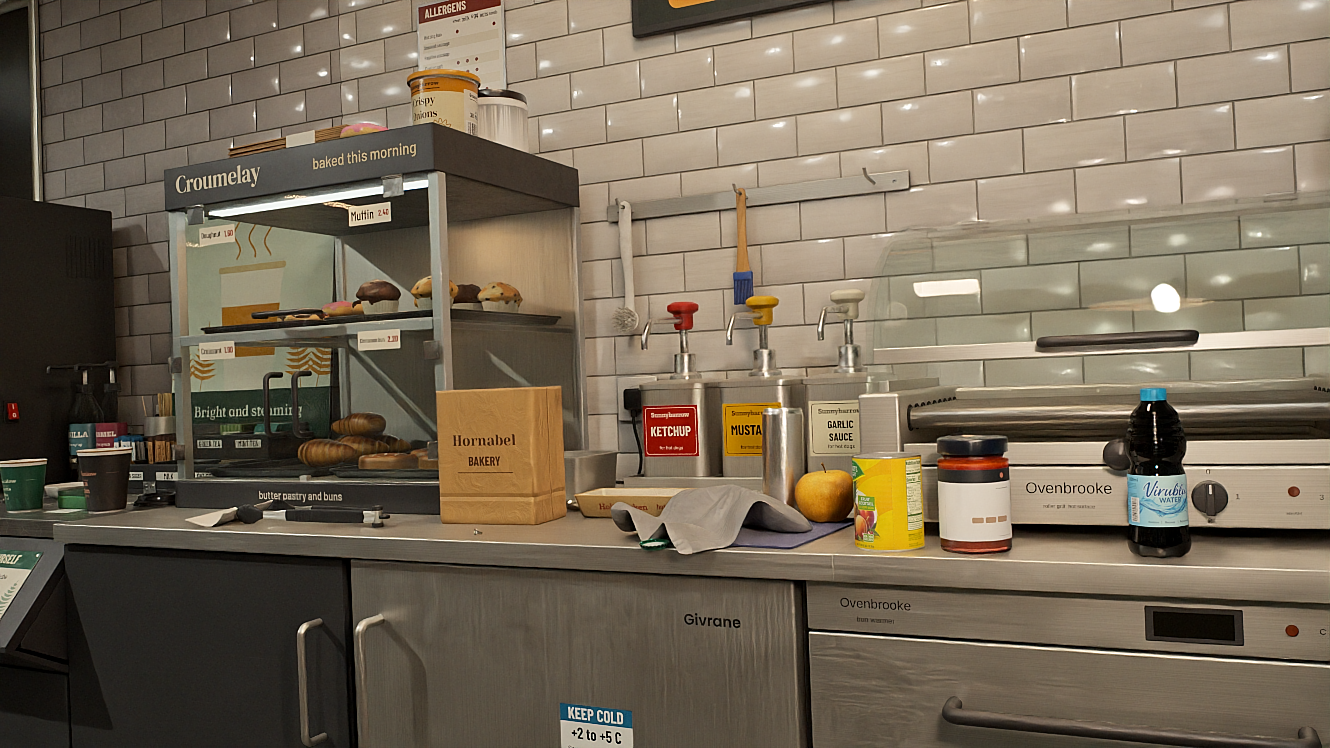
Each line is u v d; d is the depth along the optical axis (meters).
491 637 1.327
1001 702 1.061
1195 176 1.595
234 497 1.786
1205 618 0.979
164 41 2.556
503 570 1.318
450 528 1.444
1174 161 1.608
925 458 1.214
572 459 1.680
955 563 1.065
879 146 1.808
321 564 1.447
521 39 2.113
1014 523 1.177
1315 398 1.089
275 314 1.690
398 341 1.631
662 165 1.981
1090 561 1.018
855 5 1.819
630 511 1.273
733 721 1.187
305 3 2.359
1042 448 1.159
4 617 1.641
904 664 1.103
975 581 1.057
